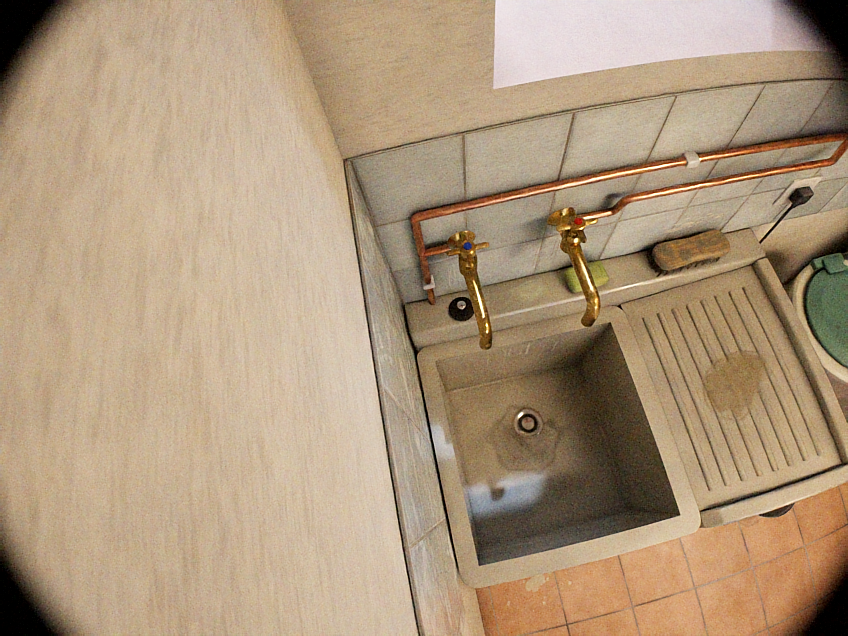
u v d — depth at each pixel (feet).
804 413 2.629
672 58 1.616
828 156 2.372
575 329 3.225
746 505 2.522
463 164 1.950
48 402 0.227
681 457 2.799
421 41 1.389
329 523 0.664
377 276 1.957
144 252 0.355
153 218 0.378
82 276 0.277
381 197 2.045
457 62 1.489
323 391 0.799
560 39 1.713
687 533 2.600
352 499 0.824
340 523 0.717
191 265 0.432
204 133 0.519
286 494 0.535
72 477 0.231
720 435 2.769
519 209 2.353
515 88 1.639
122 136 0.348
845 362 2.811
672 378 2.978
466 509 2.816
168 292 0.381
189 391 0.381
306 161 1.089
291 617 0.456
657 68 1.645
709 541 4.892
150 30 0.416
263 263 0.639
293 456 0.588
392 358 1.826
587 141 1.958
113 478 0.265
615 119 1.855
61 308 0.252
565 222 2.435
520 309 3.039
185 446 0.355
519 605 4.874
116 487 0.265
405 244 2.444
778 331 2.868
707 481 2.689
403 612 1.008
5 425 0.194
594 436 3.833
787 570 4.606
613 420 3.562
